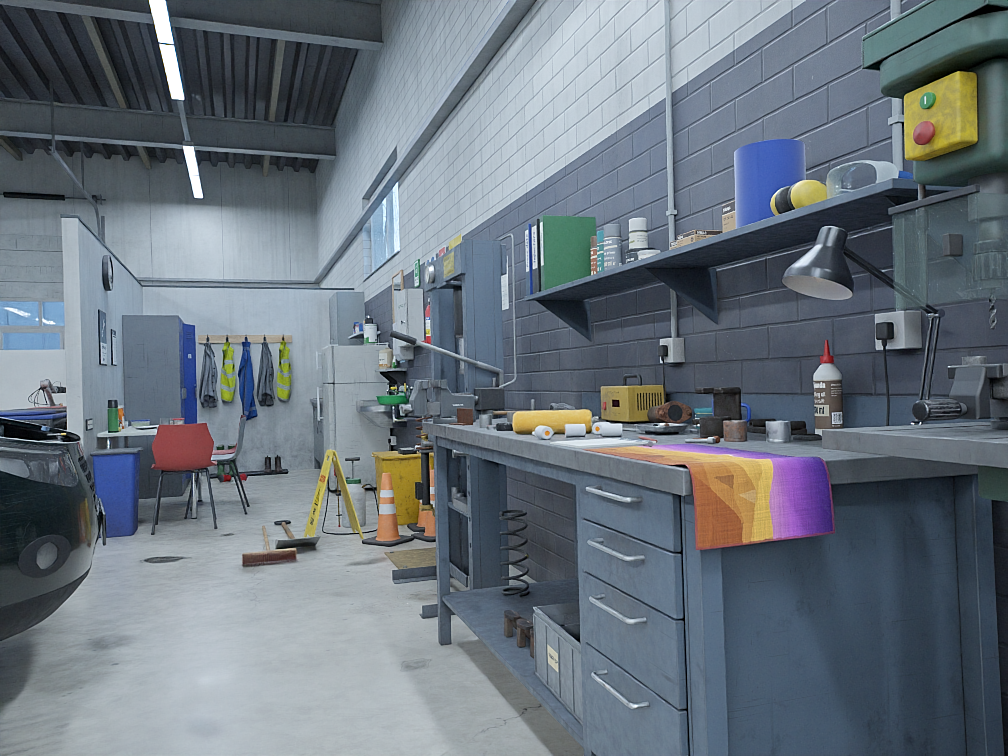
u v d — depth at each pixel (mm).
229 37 8941
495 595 3161
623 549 1605
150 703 2702
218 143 11240
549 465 2034
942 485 1598
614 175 3188
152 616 3727
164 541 5551
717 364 2533
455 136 5443
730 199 2450
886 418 1813
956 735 1596
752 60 2339
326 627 3465
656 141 2869
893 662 1551
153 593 4146
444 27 5650
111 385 6977
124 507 5791
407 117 6909
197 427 5940
